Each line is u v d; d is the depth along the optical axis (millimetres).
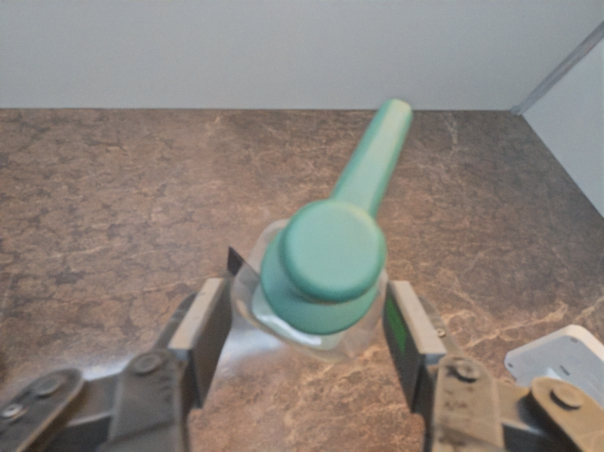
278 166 565
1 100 476
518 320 528
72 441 66
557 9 615
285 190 542
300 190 550
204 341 88
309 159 592
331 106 675
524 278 578
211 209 489
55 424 62
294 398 388
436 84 704
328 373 412
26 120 485
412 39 583
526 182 725
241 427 360
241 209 502
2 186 427
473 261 568
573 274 615
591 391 283
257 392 381
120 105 537
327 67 585
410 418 409
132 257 423
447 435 53
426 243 562
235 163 544
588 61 722
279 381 393
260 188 531
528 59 716
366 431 389
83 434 67
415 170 651
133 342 375
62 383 67
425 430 79
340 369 418
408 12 534
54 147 475
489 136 782
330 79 611
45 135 481
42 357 346
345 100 671
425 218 591
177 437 53
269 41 511
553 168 782
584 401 65
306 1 472
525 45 675
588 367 279
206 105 585
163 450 51
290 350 414
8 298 365
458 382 70
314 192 556
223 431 354
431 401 76
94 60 463
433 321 97
